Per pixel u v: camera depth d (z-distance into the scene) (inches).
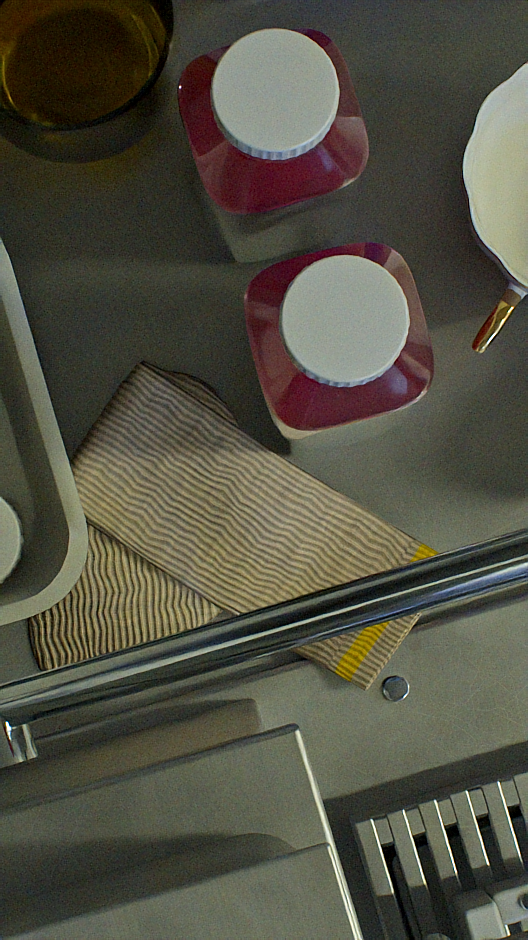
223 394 36.82
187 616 36.52
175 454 36.35
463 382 36.84
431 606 23.26
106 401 36.81
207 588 36.40
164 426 36.40
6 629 36.62
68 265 36.93
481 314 36.90
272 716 36.08
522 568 22.68
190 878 21.06
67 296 36.90
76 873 24.23
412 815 34.73
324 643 36.15
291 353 30.32
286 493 36.24
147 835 24.25
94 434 36.53
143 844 24.24
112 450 36.46
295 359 30.32
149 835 24.25
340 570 36.55
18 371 36.16
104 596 36.48
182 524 36.34
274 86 30.48
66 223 36.96
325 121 30.46
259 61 30.50
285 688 36.11
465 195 34.88
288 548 36.41
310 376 30.58
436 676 36.12
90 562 36.54
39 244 36.94
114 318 36.88
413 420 36.81
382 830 34.72
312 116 30.46
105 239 36.95
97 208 36.98
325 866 18.25
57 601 35.78
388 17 37.15
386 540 36.58
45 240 36.95
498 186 36.52
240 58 30.50
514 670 36.13
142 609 36.51
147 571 36.56
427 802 34.73
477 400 36.83
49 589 35.79
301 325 30.31
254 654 24.16
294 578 36.52
